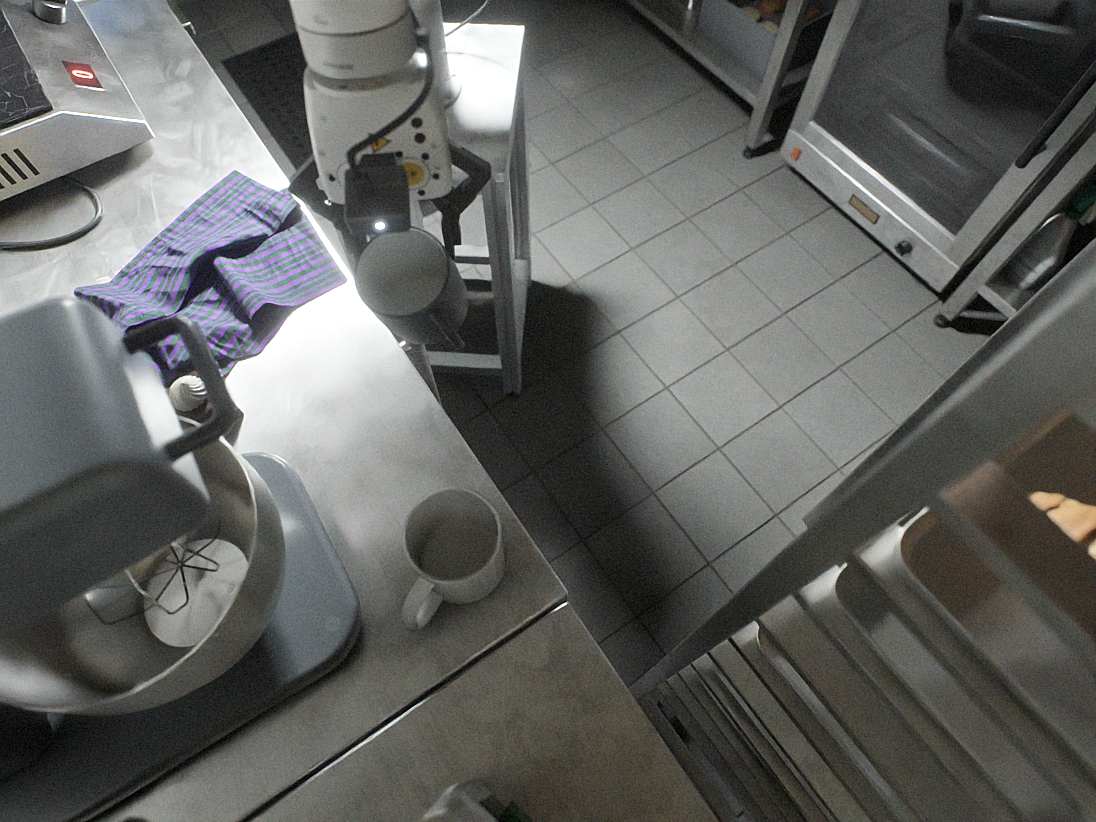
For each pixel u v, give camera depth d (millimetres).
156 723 566
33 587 357
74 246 846
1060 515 413
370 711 602
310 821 564
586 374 1766
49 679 506
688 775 1232
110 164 910
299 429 728
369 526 679
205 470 602
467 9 2466
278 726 597
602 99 2241
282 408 740
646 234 1978
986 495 339
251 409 740
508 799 570
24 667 500
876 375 1759
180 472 373
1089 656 299
